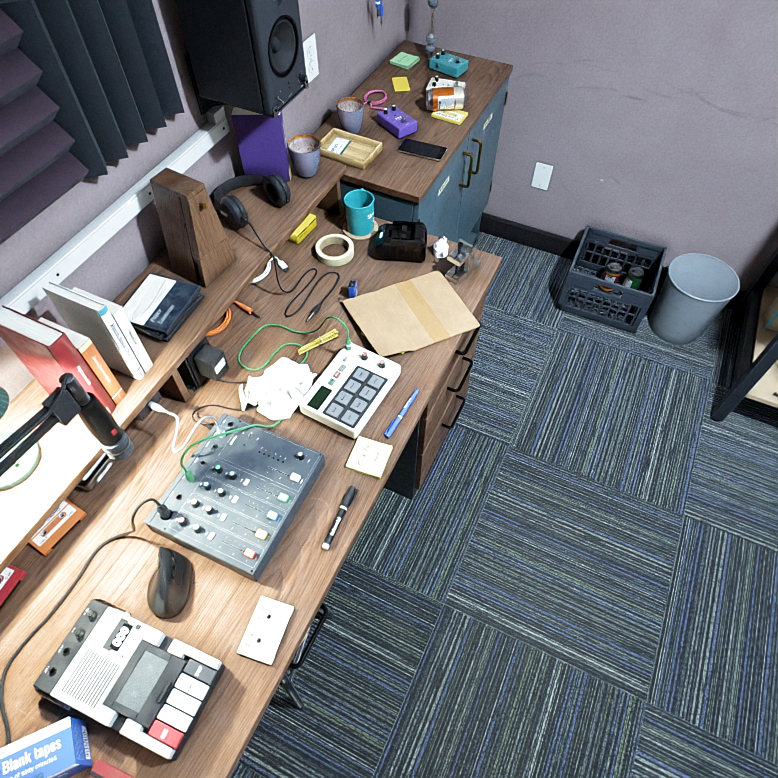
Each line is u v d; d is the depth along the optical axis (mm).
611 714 1612
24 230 1055
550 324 2424
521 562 1854
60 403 819
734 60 1826
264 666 1003
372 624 1746
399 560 1857
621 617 1758
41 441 1090
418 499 1976
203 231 1225
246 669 1000
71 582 1084
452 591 1802
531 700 1631
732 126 1967
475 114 1878
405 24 2163
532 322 2430
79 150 1071
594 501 1973
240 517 1107
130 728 905
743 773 1534
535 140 2310
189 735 938
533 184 2453
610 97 2068
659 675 1668
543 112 2212
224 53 1151
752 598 1791
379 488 1195
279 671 999
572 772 1535
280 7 1116
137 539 1132
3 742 939
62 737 889
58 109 985
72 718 913
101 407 889
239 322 1450
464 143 1869
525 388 2239
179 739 898
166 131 1280
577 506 1963
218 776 913
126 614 1020
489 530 1914
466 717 1607
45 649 1018
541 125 2254
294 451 1188
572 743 1572
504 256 2657
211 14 1098
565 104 2154
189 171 1392
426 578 1824
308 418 1290
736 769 1539
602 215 2426
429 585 1812
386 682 1657
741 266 2326
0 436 1076
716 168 2090
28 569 1098
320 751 1561
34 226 1071
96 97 1050
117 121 1136
